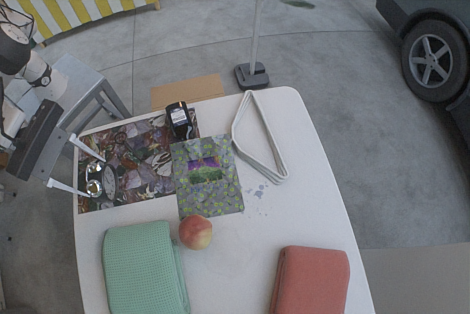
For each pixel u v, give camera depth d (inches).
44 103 10.59
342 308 16.93
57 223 48.80
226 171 23.55
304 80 64.95
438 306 18.49
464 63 41.72
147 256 18.64
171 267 18.45
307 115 26.24
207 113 26.23
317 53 69.67
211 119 25.93
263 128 25.52
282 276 18.68
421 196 51.68
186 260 20.37
